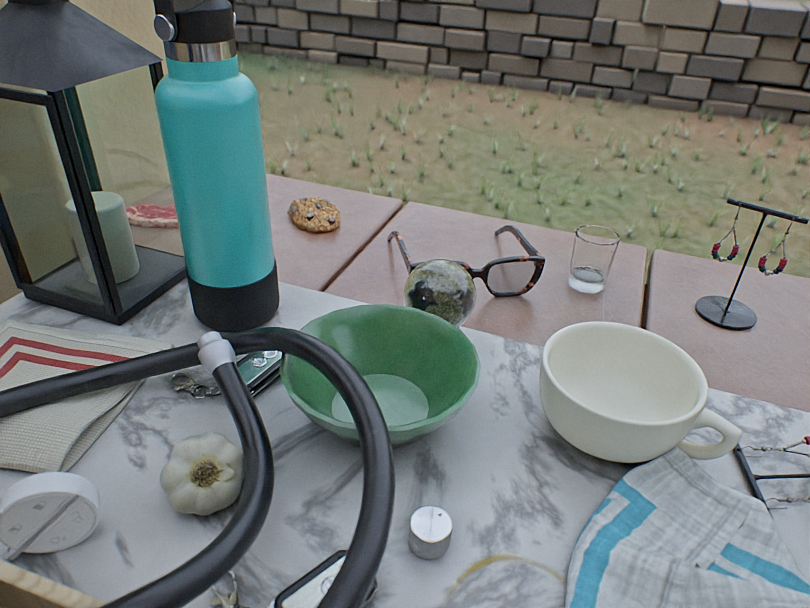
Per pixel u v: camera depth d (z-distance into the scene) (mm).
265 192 483
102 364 478
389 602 332
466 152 3150
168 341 514
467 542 364
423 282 471
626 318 606
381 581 342
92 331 522
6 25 437
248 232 478
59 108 423
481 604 333
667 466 396
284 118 3504
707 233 2468
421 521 353
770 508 393
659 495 396
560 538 369
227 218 462
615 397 462
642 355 458
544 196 2716
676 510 387
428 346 469
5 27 437
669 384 444
